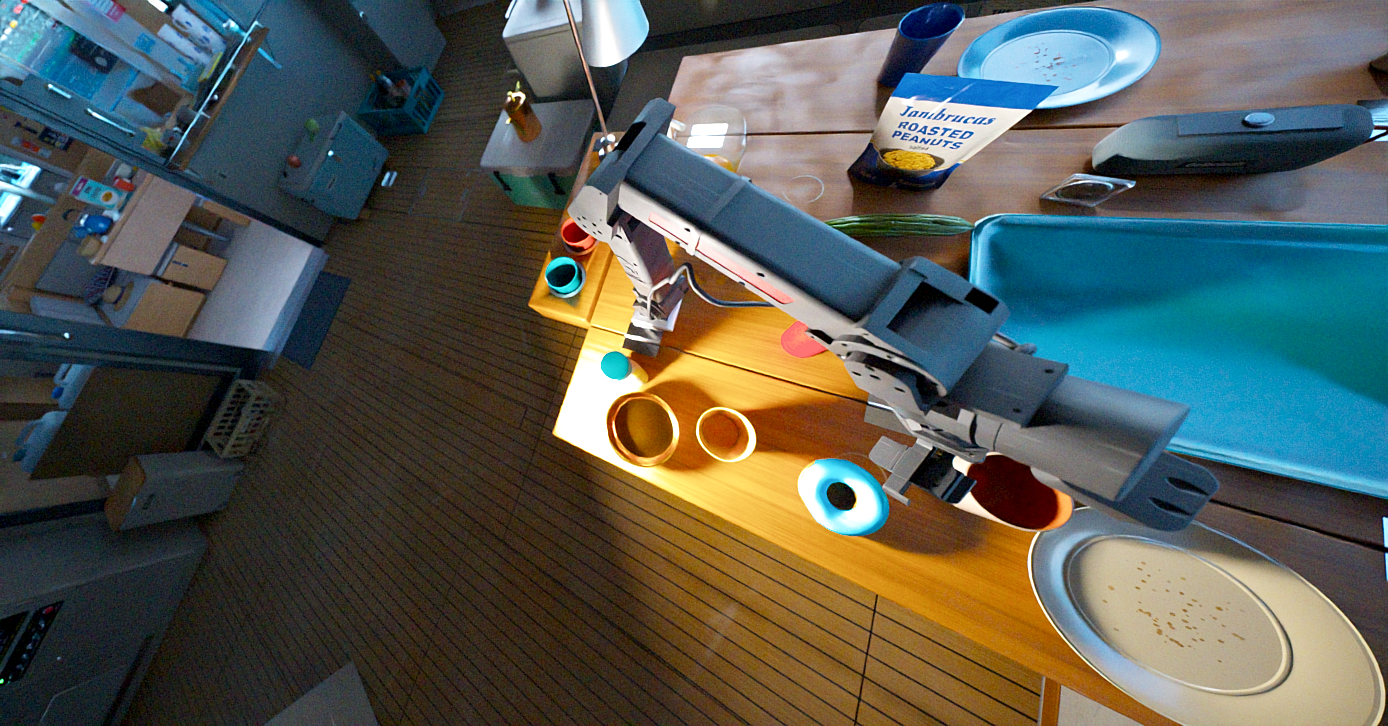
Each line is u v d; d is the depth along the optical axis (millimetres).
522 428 1470
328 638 1554
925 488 281
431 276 2018
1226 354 368
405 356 1903
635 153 237
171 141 1755
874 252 206
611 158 307
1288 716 295
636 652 1070
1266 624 313
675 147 237
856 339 213
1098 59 487
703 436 530
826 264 209
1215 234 394
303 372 2260
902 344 192
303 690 1526
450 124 2432
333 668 1497
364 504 1705
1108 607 350
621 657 1082
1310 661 299
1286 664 304
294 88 2286
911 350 190
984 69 542
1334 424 330
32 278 3121
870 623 885
